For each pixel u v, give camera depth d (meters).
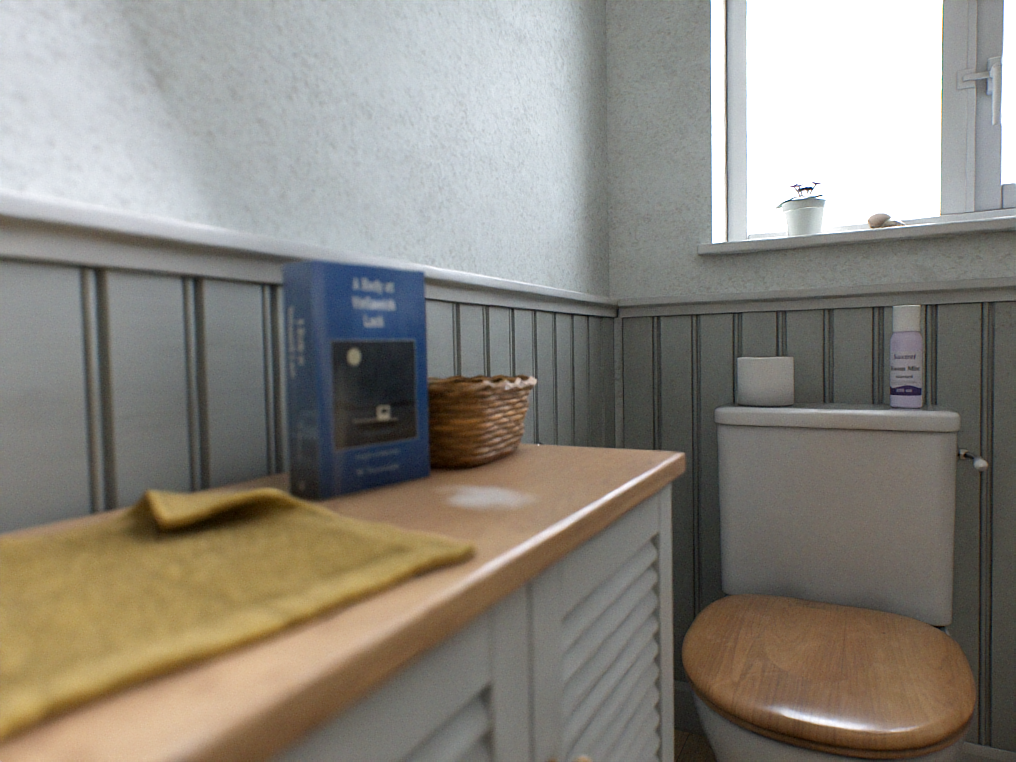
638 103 1.635
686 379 1.598
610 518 0.554
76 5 0.555
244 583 0.348
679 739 1.602
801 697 0.893
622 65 1.649
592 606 0.573
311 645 0.282
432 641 0.328
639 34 1.627
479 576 0.370
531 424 1.270
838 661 0.988
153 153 0.614
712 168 1.567
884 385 1.409
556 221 1.404
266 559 0.383
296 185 0.767
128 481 0.579
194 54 0.651
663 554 0.750
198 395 0.647
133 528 0.459
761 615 1.162
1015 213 1.451
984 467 1.155
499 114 1.187
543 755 0.474
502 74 1.196
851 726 0.829
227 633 0.282
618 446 1.699
